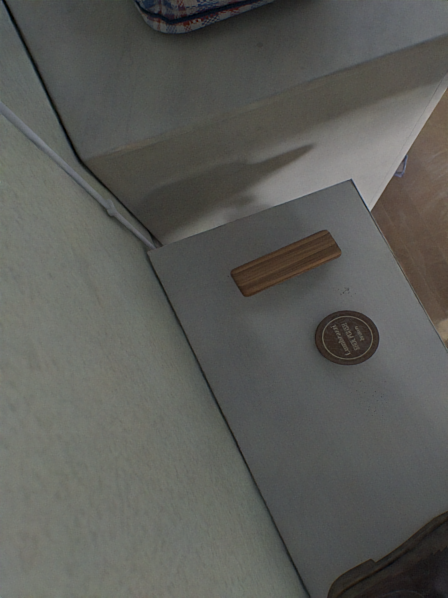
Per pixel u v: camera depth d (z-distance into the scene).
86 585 0.157
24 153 0.320
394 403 0.575
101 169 0.511
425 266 2.510
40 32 0.496
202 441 0.414
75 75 0.488
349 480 0.561
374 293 0.596
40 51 0.492
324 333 0.570
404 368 0.581
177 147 0.525
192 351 0.597
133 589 0.184
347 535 0.551
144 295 0.477
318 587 0.543
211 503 0.348
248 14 0.497
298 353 0.585
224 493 0.401
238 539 0.373
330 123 0.605
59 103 0.483
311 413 0.574
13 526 0.137
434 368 0.581
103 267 0.376
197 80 0.486
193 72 0.487
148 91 0.484
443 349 0.585
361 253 0.605
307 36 0.493
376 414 0.573
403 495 0.558
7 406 0.163
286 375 0.581
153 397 0.335
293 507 0.557
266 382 0.580
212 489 0.370
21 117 0.356
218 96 0.483
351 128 0.643
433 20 0.494
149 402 0.320
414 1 0.498
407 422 0.571
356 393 0.577
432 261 2.514
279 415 0.574
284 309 0.594
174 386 0.412
